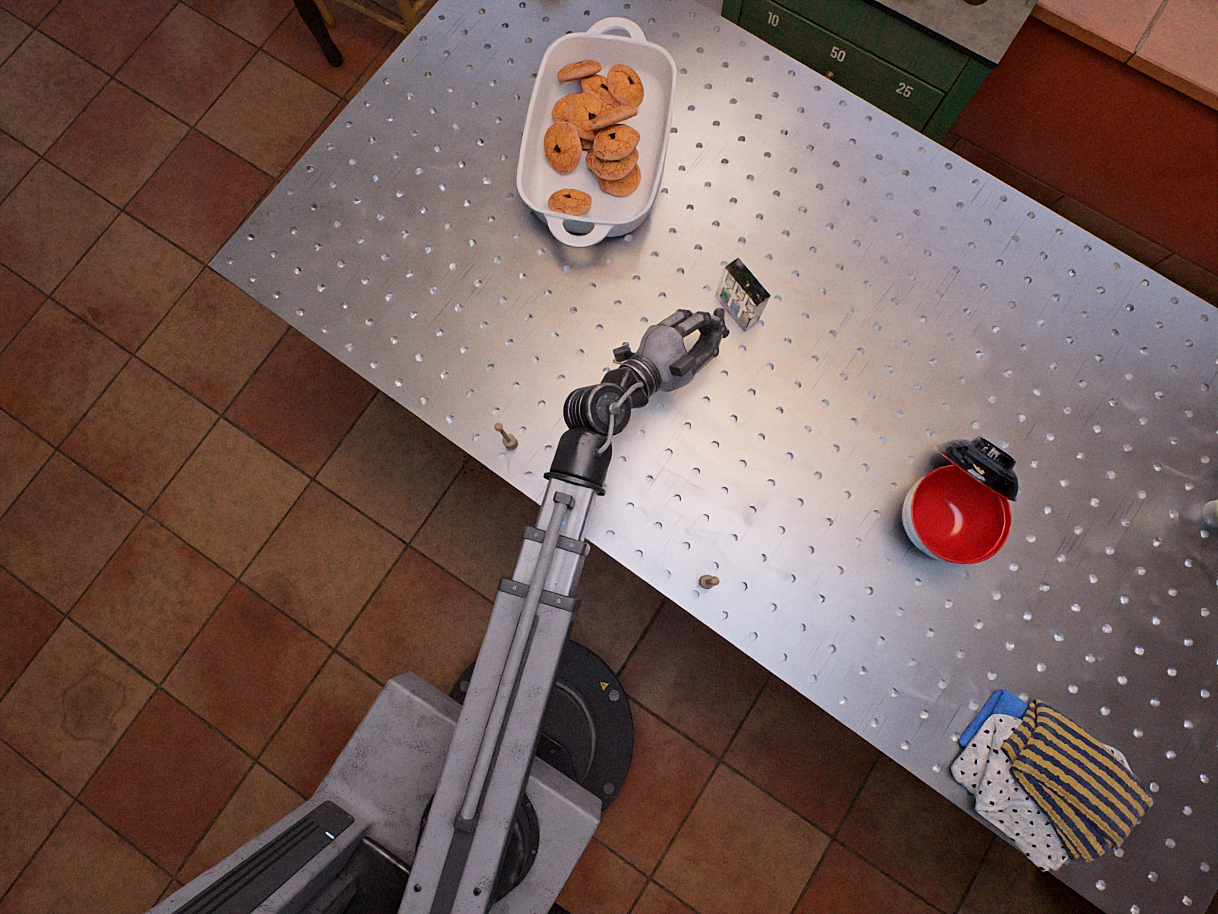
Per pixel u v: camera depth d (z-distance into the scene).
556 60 1.061
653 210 1.062
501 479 1.753
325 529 1.737
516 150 1.086
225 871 0.638
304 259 1.057
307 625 1.693
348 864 0.853
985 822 0.892
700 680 1.653
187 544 1.738
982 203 1.054
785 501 0.974
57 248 1.896
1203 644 0.928
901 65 1.149
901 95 1.199
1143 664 0.925
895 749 0.910
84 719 1.662
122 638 1.696
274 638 1.689
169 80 1.989
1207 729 0.908
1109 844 0.846
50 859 1.604
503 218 1.064
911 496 0.889
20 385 1.824
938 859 1.570
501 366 1.019
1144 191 1.655
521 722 0.741
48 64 2.007
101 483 1.771
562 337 1.026
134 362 1.830
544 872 0.856
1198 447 0.978
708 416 1.000
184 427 1.794
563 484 0.805
